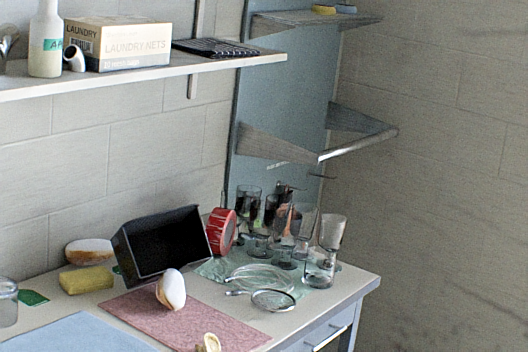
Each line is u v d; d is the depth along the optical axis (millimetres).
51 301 1838
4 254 1853
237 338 1775
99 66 1658
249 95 2511
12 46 1569
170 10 2117
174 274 1891
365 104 2971
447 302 2925
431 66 2787
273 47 2550
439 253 2908
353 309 2191
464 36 2693
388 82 2898
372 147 2989
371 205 3038
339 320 2129
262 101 2583
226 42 2172
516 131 2650
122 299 1886
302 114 2823
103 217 2118
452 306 2916
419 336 3022
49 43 1538
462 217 2828
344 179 3087
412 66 2830
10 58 1716
